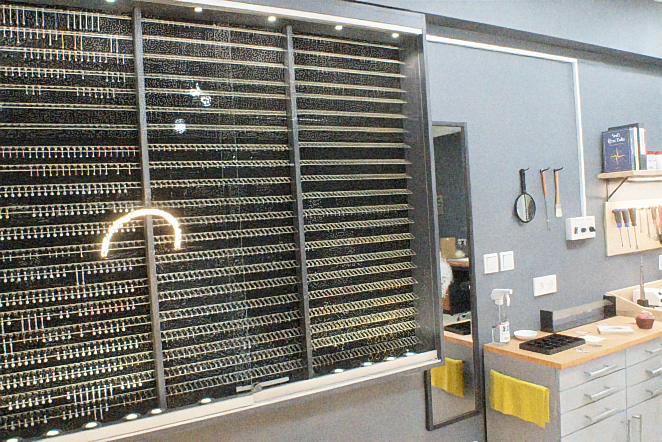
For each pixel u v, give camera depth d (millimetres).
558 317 2538
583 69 2661
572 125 2608
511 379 2065
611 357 2084
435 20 2124
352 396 1960
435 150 2151
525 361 2059
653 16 2839
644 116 2934
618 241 2764
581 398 1988
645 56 2815
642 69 2935
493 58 2340
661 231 2911
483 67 2308
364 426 1984
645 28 2794
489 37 2330
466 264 2228
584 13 2525
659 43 2862
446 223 2176
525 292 2423
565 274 2567
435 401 2139
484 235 2298
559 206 2530
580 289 2624
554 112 2541
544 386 1984
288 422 1831
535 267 2459
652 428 2238
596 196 2697
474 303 2235
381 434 2022
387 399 2037
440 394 2153
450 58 2214
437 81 2177
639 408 2186
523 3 2307
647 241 2904
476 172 2278
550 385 1960
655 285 2892
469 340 2233
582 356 1978
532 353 2069
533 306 2450
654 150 2981
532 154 2457
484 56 2313
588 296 2657
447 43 2203
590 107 2684
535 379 2020
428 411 2112
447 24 2179
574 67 2608
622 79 2833
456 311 2198
